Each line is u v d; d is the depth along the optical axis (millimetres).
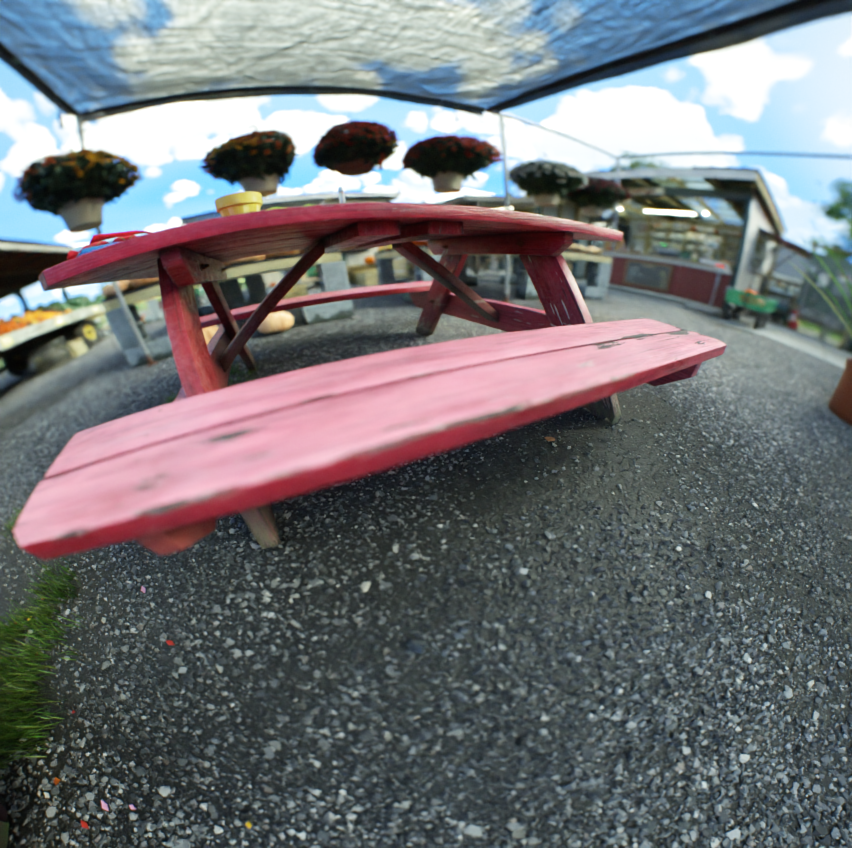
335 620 411
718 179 1961
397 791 141
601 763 147
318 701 278
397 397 367
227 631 375
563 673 305
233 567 499
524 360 462
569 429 866
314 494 684
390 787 147
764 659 208
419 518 613
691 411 914
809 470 568
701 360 545
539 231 700
